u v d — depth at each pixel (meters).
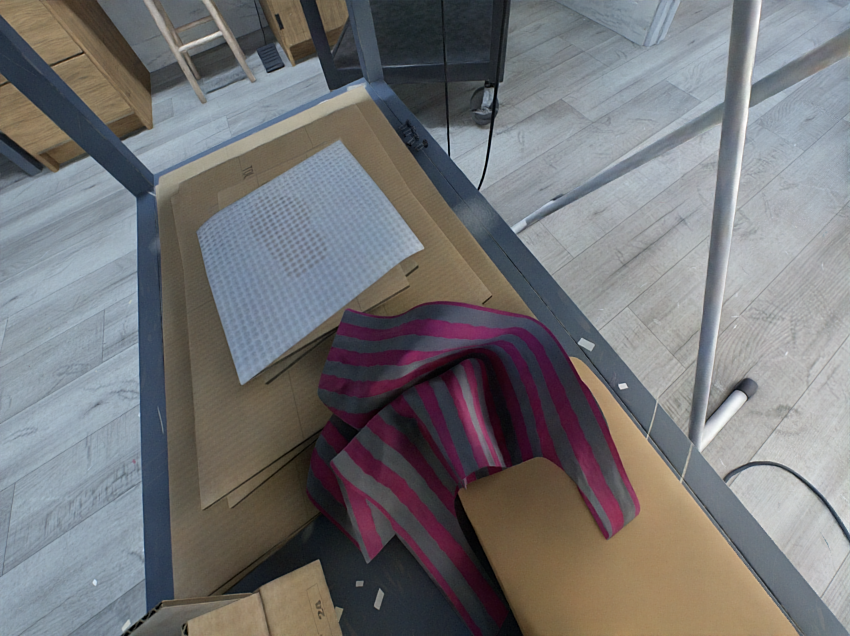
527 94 1.192
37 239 1.027
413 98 1.239
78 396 0.745
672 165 0.956
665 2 1.172
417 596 0.294
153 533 0.335
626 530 0.279
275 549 0.313
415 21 1.124
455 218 0.495
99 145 0.537
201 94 1.329
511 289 0.434
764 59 1.194
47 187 1.162
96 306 0.872
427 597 0.293
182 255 0.492
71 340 0.824
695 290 0.751
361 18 0.644
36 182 1.184
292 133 0.612
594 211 0.892
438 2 1.190
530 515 0.293
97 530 0.606
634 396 0.363
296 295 0.405
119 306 0.865
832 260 0.760
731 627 0.243
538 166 0.998
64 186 1.155
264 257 0.440
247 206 0.493
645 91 1.147
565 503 0.293
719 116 0.372
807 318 0.696
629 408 0.358
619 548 0.273
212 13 1.200
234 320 0.394
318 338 0.381
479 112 1.068
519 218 0.901
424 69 0.969
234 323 0.392
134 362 0.778
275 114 1.265
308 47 1.469
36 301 0.899
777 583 0.277
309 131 0.610
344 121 0.616
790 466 0.567
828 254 0.769
